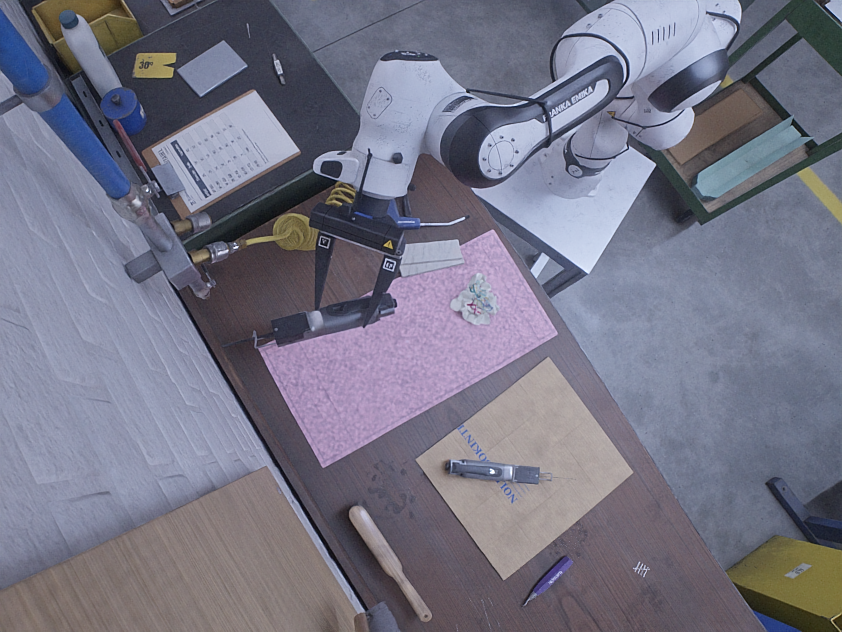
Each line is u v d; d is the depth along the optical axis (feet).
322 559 2.320
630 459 3.599
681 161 6.436
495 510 3.547
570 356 3.736
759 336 6.699
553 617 3.423
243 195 3.815
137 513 0.937
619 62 1.837
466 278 3.836
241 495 1.521
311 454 3.653
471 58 7.502
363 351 3.756
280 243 2.830
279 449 3.437
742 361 6.643
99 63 3.576
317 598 1.656
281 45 4.044
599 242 4.181
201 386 2.481
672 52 1.976
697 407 6.549
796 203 7.028
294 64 4.008
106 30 4.140
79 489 0.800
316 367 3.743
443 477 3.594
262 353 3.766
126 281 2.145
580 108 1.869
